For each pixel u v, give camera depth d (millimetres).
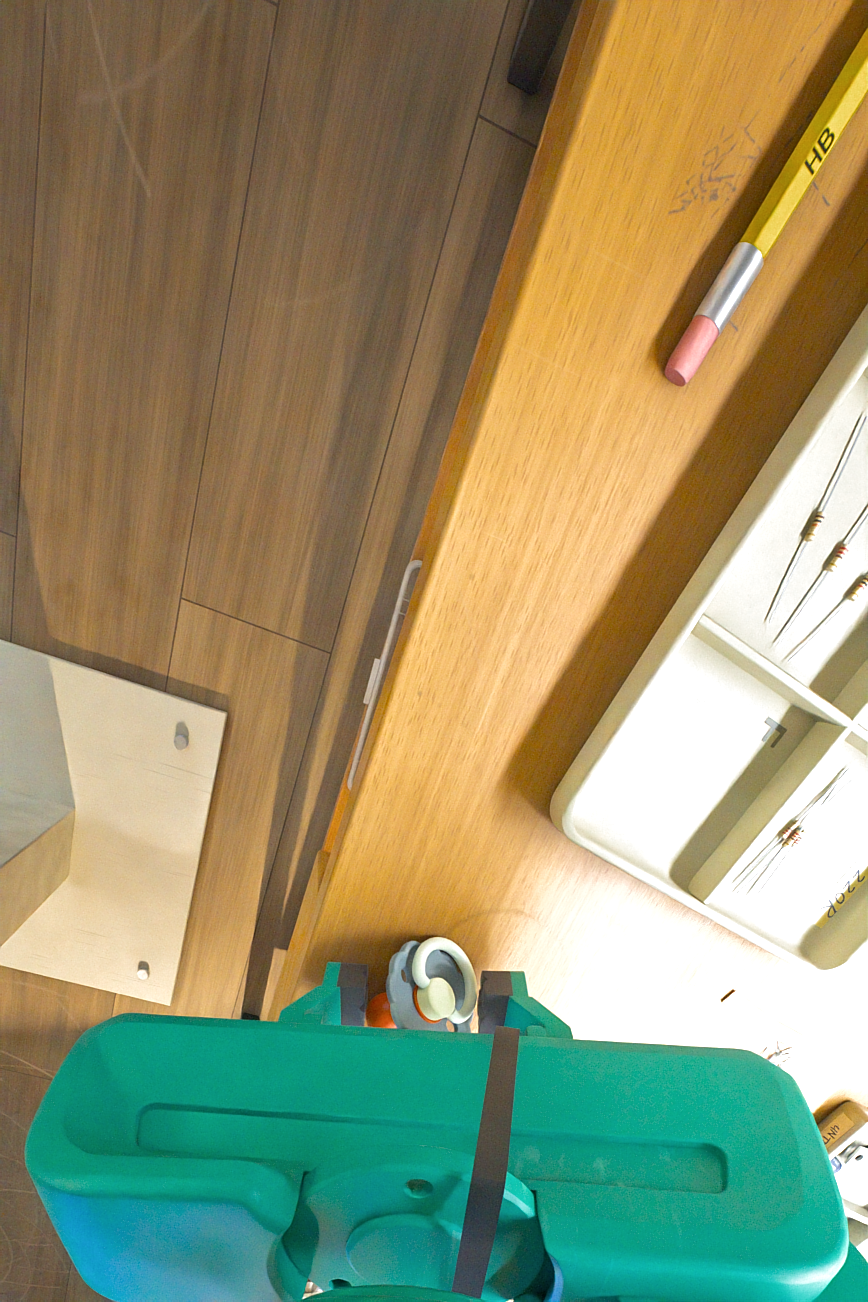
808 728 207
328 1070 185
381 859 230
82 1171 149
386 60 608
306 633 842
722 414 171
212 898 1022
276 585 815
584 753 205
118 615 827
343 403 729
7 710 867
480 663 199
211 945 1063
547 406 169
